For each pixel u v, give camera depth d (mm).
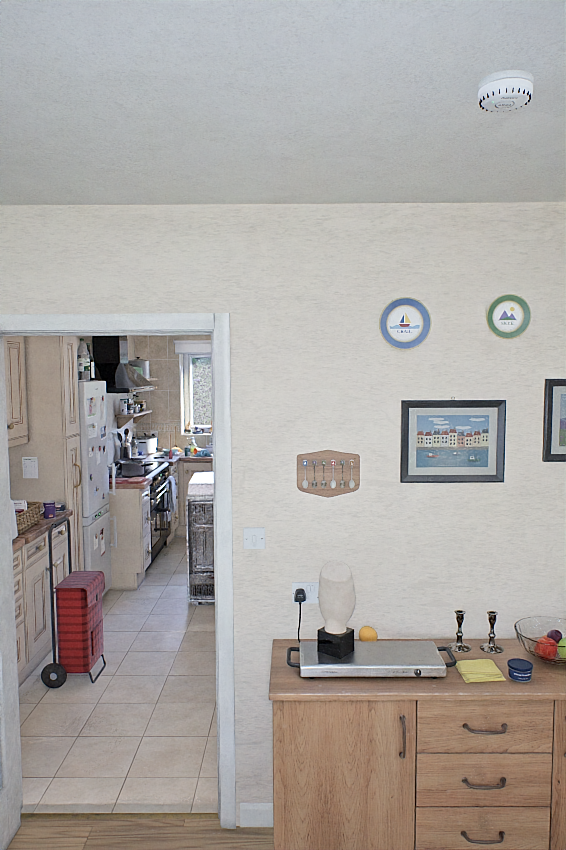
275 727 2151
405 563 2557
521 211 2439
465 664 2302
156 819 2696
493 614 2435
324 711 2145
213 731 3351
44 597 4039
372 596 2569
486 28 1191
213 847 2536
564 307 2468
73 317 2465
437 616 2574
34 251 2461
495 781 2163
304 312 2475
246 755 2628
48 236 2456
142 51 1271
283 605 2574
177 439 7673
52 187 2209
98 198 2352
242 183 2172
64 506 4405
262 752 2627
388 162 1959
